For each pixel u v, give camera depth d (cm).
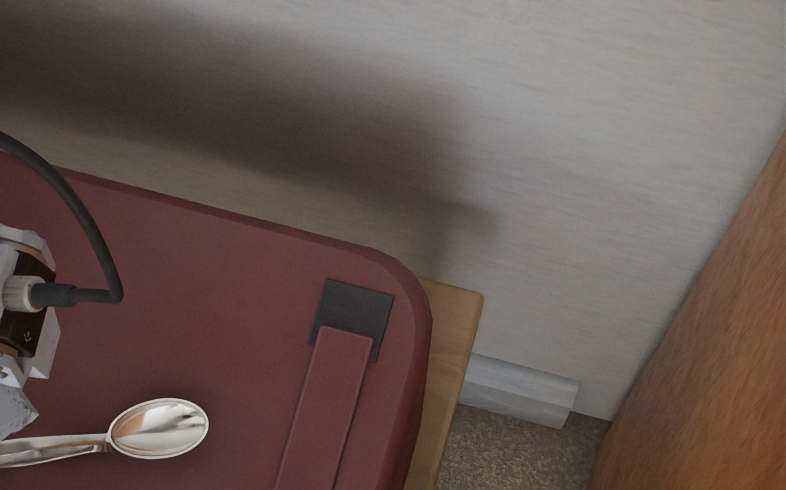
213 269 83.5
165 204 84.3
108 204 84.3
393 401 82.0
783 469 57.2
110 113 107.5
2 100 110.5
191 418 80.5
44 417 81.5
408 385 82.3
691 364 92.5
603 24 79.3
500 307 124.1
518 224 107.2
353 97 95.2
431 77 90.0
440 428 101.0
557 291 117.4
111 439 79.8
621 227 103.0
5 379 61.6
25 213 84.1
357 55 89.8
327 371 82.1
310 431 81.3
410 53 87.9
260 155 107.6
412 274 84.0
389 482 81.3
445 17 83.0
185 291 83.2
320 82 94.4
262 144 105.7
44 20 96.1
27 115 111.9
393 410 81.9
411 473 100.3
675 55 80.3
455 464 145.0
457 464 145.0
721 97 83.1
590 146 92.9
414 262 119.6
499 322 127.6
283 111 99.8
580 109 88.8
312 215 115.9
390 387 82.2
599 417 145.8
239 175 112.2
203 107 102.5
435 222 110.8
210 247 83.8
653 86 84.0
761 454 62.4
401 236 115.1
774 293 69.5
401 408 82.0
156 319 82.8
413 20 84.2
